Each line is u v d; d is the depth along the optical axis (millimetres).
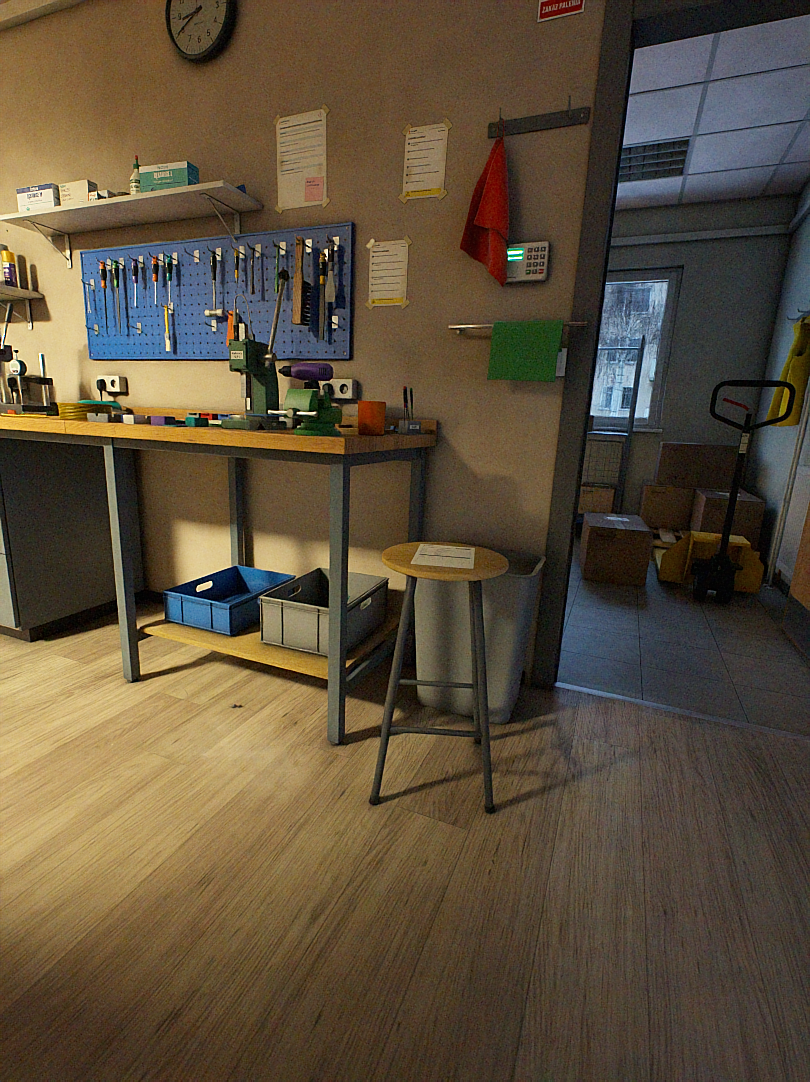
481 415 1855
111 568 2441
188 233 2169
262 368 1603
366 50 1761
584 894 1112
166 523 2539
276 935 996
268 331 2116
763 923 1063
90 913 1023
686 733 1718
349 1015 868
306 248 1964
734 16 1440
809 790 1468
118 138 2208
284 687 1896
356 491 2106
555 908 1077
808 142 3482
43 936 975
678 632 2570
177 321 2258
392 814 1312
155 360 2367
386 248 1865
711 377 4692
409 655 2079
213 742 1565
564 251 1654
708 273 4550
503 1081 790
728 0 1388
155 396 2408
